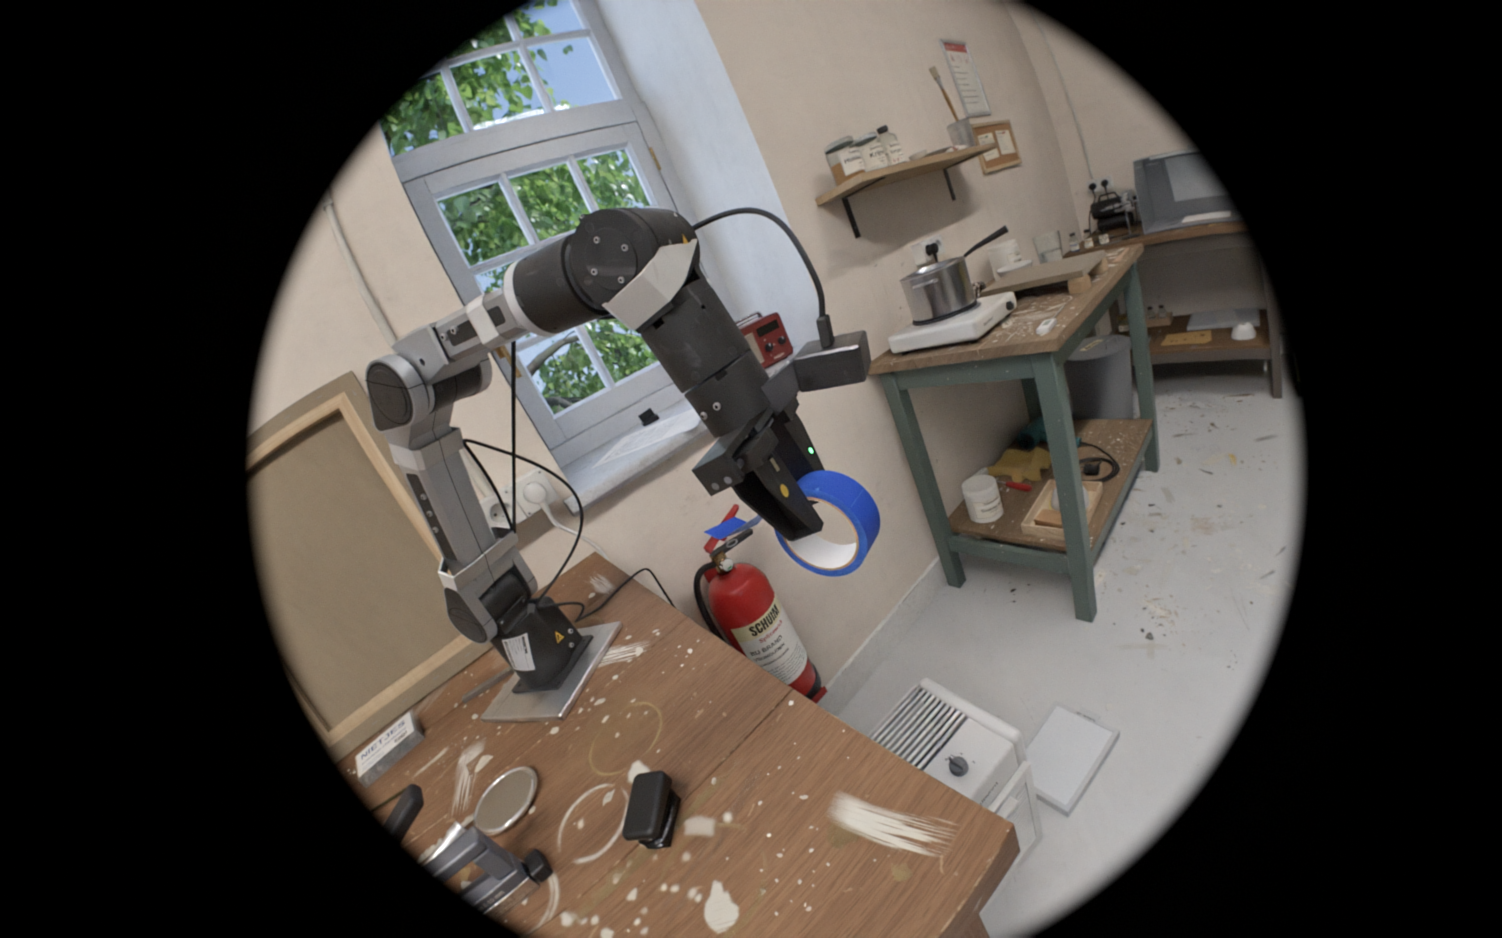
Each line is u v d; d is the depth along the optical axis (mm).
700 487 1063
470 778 456
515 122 1086
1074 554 1198
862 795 301
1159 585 1266
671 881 291
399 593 667
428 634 682
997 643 1362
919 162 1225
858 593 1416
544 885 313
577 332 1240
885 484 1464
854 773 318
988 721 768
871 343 1386
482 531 493
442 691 653
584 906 289
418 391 350
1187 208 1852
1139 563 1370
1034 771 971
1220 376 2033
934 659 1411
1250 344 1678
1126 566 1385
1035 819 802
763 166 1124
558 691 529
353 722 589
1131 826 782
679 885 286
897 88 1411
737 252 1370
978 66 1732
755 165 1139
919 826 267
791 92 1151
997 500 1481
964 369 1162
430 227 987
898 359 1269
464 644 694
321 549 613
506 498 784
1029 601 1447
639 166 1292
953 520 1598
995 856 234
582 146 1184
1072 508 1132
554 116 1144
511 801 399
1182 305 2235
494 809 396
